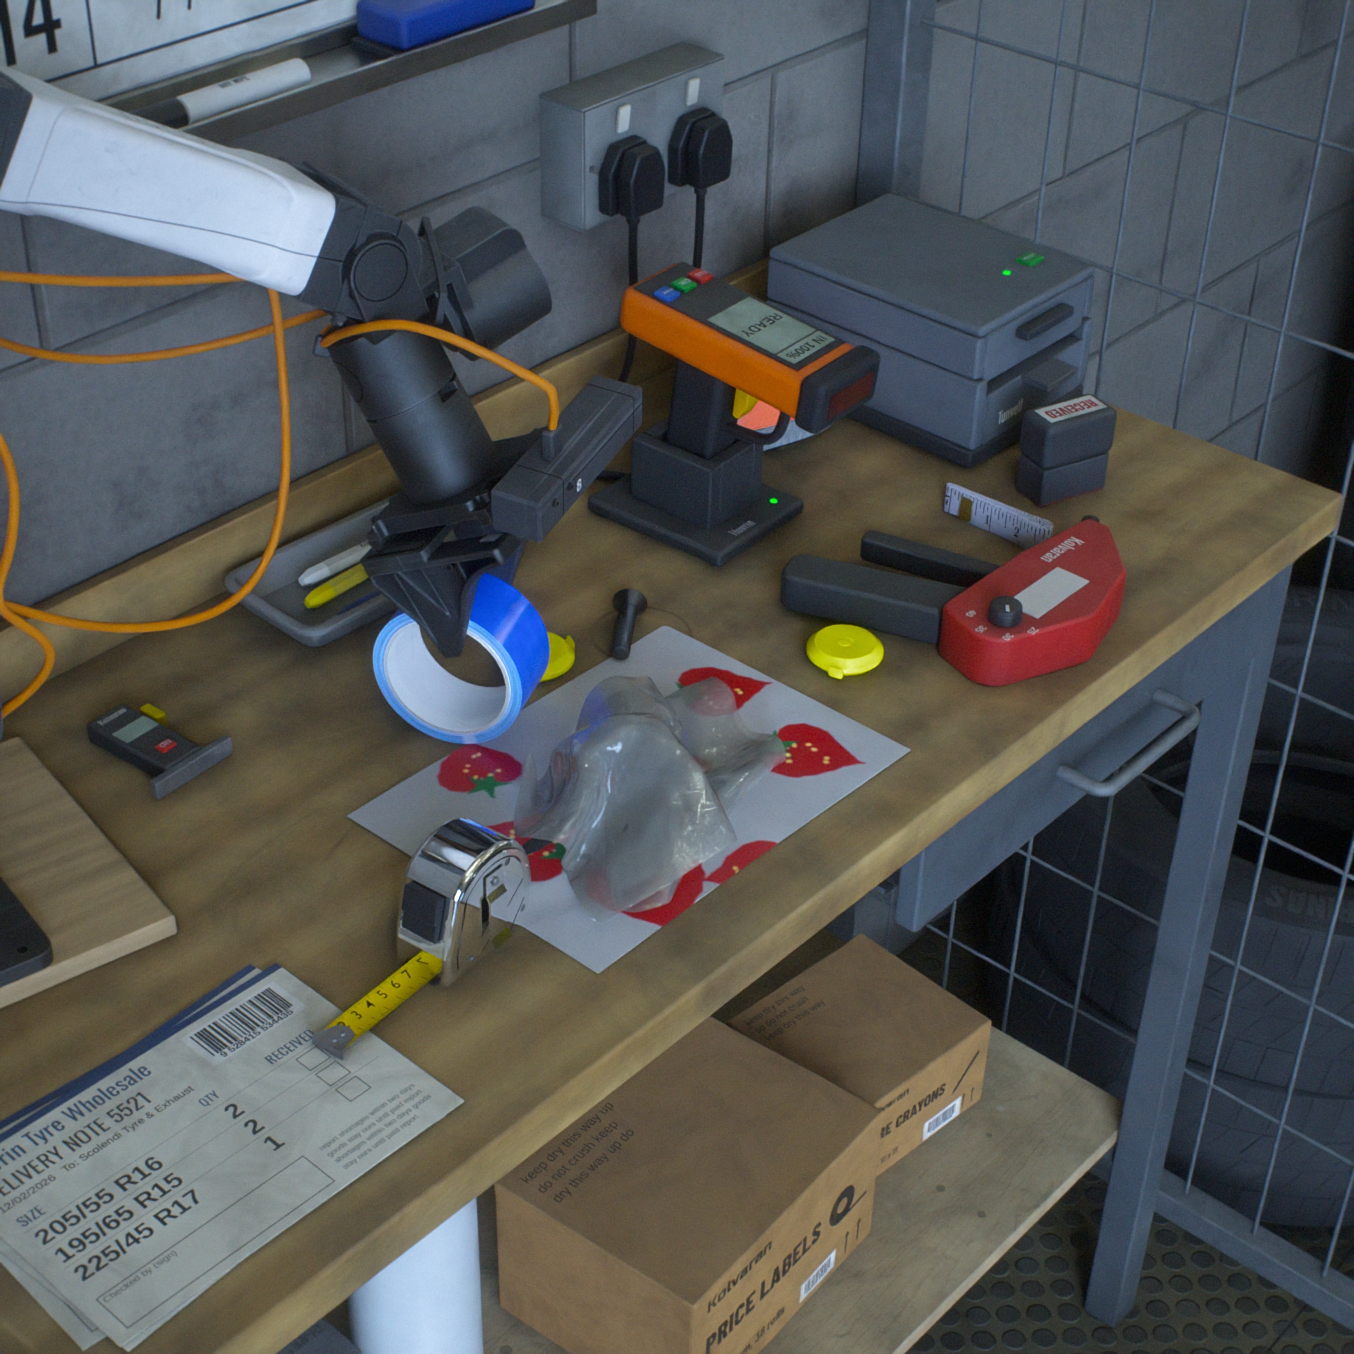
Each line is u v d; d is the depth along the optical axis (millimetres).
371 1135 1120
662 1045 1211
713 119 1625
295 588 1514
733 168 1768
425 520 1268
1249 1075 2175
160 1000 1197
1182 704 1568
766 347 1468
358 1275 1076
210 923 1247
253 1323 1029
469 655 1462
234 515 1499
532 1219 1780
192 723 1396
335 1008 1192
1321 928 2061
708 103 1645
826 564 1500
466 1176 1113
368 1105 1136
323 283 1165
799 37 1764
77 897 1241
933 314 1621
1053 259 1696
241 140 1385
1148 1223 2123
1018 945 2362
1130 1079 2013
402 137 1486
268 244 1140
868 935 2527
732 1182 1795
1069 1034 2216
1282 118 2473
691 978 1221
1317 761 2548
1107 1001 2238
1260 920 2072
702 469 1543
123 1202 1081
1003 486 1654
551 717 1408
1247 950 2090
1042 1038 2344
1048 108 2091
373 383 1232
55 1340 1018
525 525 1200
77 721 1395
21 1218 1072
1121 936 2180
